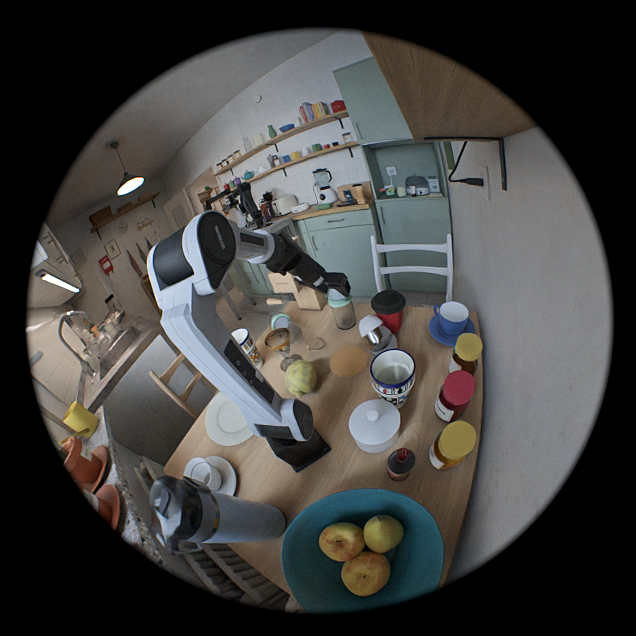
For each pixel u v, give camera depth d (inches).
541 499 2.89
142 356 28.05
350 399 18.21
